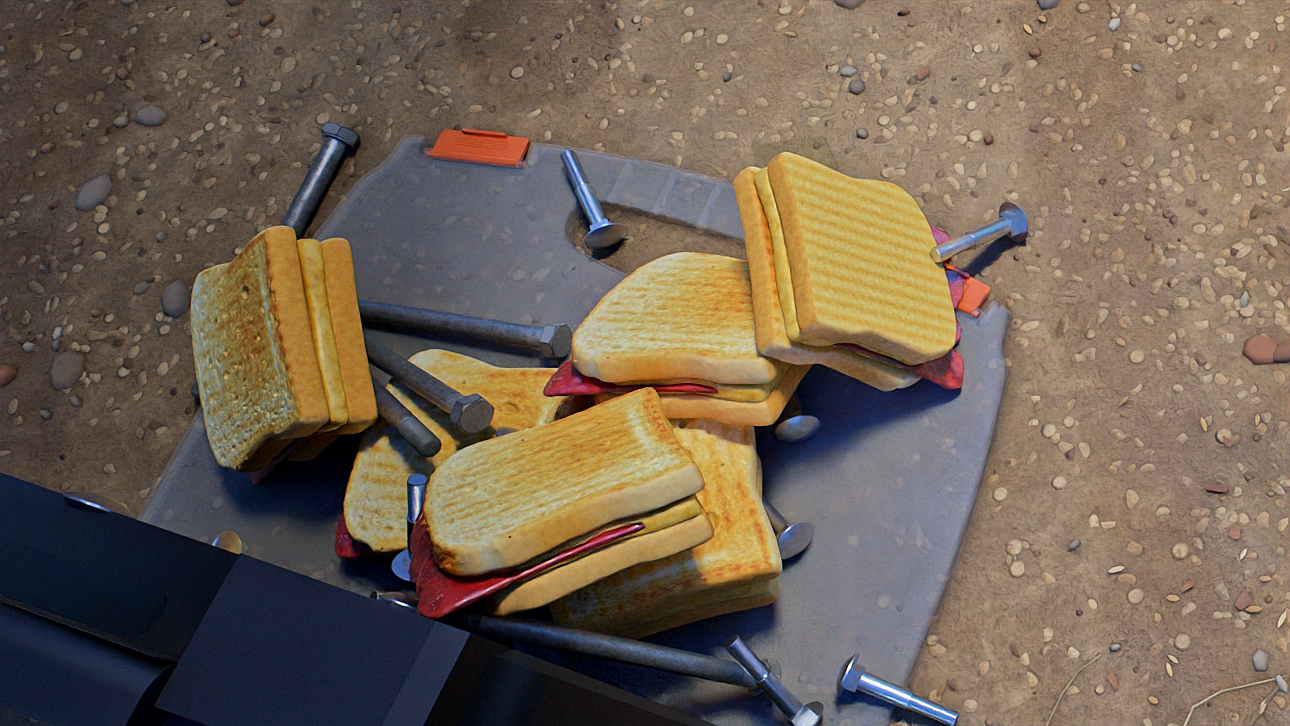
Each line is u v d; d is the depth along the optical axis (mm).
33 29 1046
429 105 1004
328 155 980
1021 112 974
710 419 848
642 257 956
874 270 848
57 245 986
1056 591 865
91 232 988
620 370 816
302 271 849
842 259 830
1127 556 870
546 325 911
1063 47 988
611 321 845
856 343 835
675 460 743
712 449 839
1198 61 978
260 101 1014
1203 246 933
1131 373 908
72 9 1049
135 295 970
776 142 976
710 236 958
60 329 964
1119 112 969
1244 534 870
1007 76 983
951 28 999
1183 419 896
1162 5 994
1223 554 866
